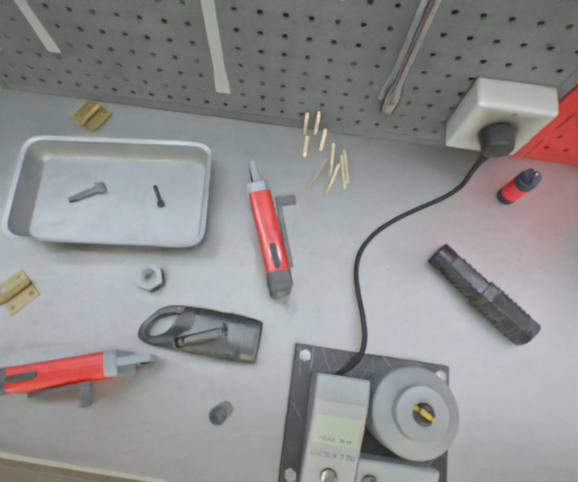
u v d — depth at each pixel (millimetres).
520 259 509
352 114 514
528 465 440
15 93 577
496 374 468
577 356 474
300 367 459
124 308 487
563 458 442
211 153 503
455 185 539
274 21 394
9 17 442
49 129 560
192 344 447
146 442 444
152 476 435
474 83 426
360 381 399
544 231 520
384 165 547
